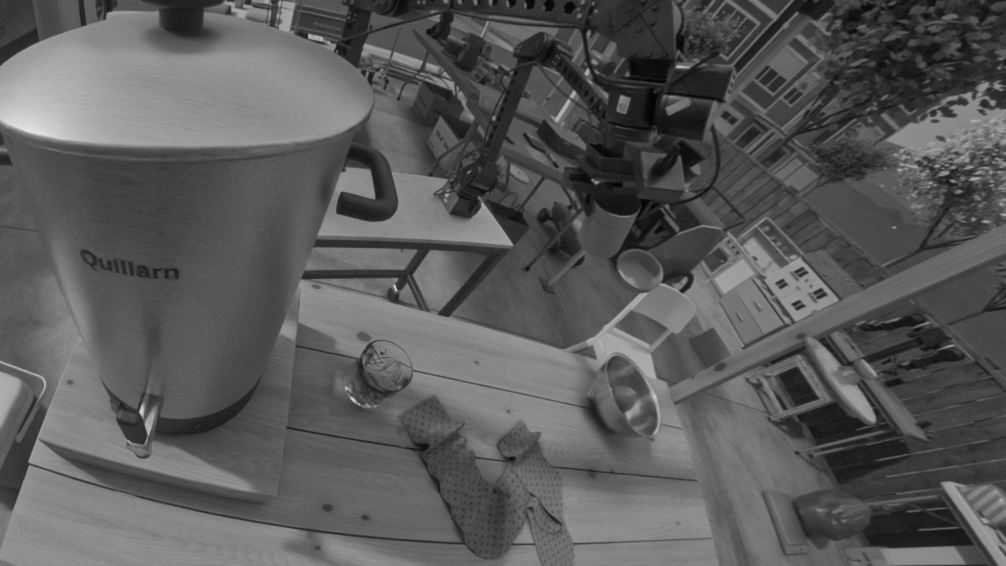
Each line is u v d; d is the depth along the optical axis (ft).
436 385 1.955
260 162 0.451
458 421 1.764
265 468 1.409
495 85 6.147
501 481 1.641
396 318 2.185
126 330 0.787
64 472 1.599
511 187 8.195
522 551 1.451
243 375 1.092
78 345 1.636
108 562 1.411
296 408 1.843
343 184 3.303
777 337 1.190
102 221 0.525
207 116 0.415
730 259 6.782
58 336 4.871
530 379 2.015
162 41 0.478
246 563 1.449
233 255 0.597
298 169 0.493
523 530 1.511
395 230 3.014
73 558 1.403
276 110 0.436
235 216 0.524
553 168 4.330
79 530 1.470
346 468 1.692
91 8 3.914
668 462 1.691
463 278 6.022
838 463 3.633
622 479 1.640
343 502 1.605
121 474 1.619
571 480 1.651
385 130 8.814
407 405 1.882
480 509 1.531
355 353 2.033
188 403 1.123
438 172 7.944
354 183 3.332
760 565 2.951
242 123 0.418
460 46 6.566
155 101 0.417
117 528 1.491
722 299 6.911
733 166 7.046
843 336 3.601
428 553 1.473
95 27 0.535
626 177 0.874
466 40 7.631
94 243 0.573
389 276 5.009
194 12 0.490
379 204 0.646
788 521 3.196
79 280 0.698
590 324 5.793
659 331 5.985
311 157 0.486
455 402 1.904
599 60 9.142
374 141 8.360
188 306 0.693
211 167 0.441
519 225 5.645
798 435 4.500
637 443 1.778
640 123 0.749
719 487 3.855
